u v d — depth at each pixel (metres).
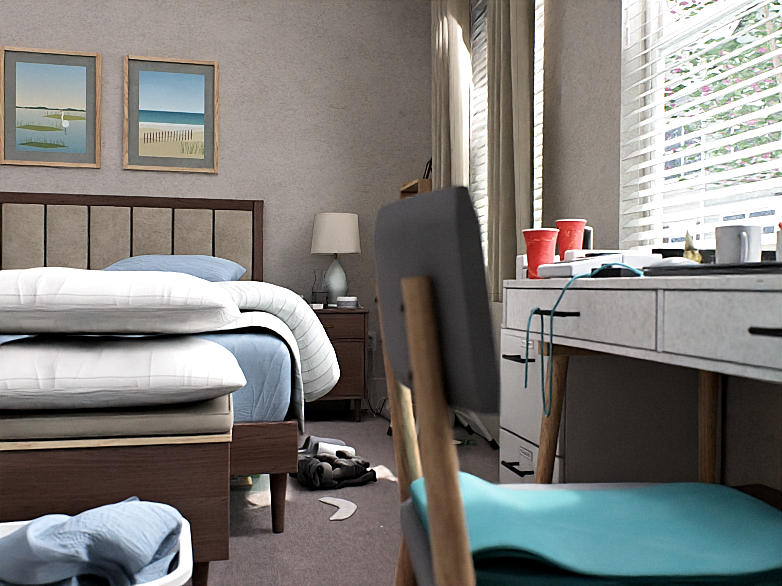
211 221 4.042
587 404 1.759
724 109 1.878
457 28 3.582
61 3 3.935
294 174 4.217
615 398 1.775
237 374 1.568
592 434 1.763
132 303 1.492
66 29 3.942
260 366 2.082
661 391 1.802
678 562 0.669
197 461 1.563
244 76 4.149
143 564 1.144
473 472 2.864
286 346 2.108
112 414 1.529
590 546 0.707
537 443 1.865
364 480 2.660
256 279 4.103
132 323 1.517
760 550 0.686
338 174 4.273
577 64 2.648
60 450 1.504
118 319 1.504
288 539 2.090
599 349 1.252
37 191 3.922
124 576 1.167
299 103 4.218
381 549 2.017
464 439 3.481
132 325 1.523
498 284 2.938
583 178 2.598
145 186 4.041
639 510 0.842
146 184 4.042
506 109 2.870
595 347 1.266
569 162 2.705
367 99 4.304
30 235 3.834
